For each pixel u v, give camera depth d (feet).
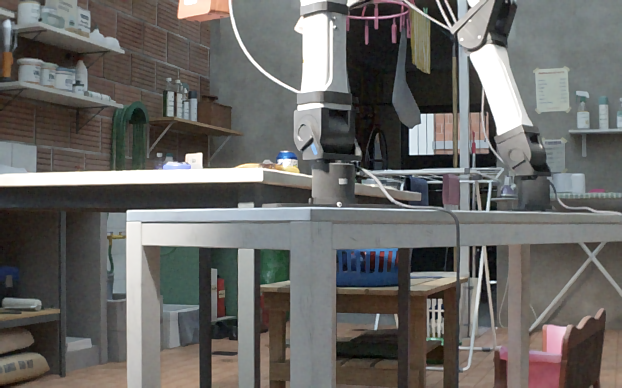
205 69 21.104
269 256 20.367
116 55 17.371
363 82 33.601
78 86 15.109
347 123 4.455
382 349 10.946
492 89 5.886
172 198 5.229
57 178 5.373
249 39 21.599
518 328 6.567
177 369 13.844
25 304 12.482
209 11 5.135
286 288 10.142
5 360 11.920
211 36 21.419
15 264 13.396
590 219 5.053
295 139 4.479
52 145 15.397
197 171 5.073
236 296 19.381
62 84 14.676
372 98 34.750
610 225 5.249
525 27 19.512
